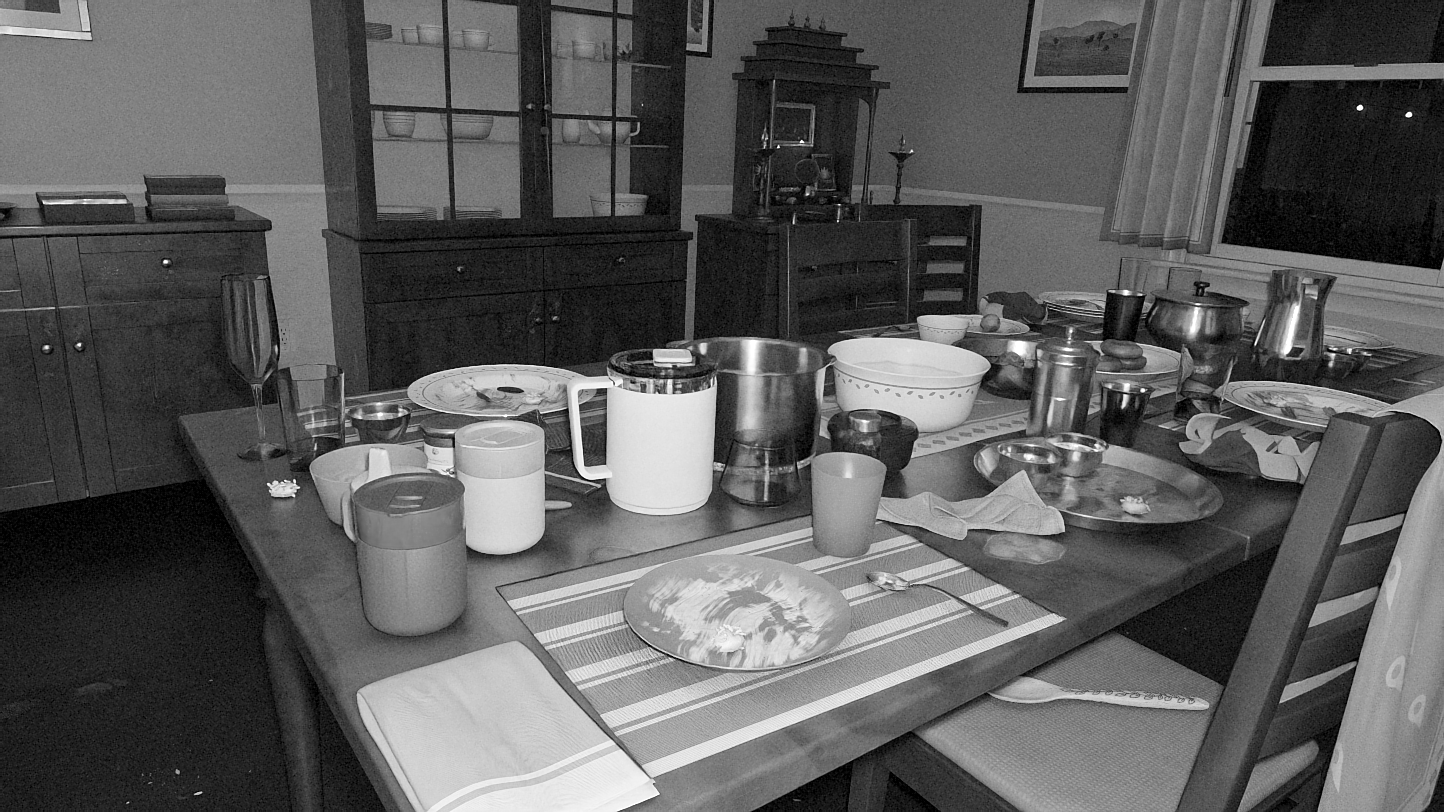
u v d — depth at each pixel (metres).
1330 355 1.784
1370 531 0.837
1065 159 3.833
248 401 2.697
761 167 3.719
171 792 1.624
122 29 2.662
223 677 1.957
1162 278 3.562
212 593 2.291
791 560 0.903
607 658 0.724
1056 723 1.150
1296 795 1.185
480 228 3.047
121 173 2.749
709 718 0.656
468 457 0.854
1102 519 0.983
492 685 0.671
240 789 1.639
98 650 2.033
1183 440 1.335
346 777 1.680
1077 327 2.112
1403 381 1.739
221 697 1.891
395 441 1.169
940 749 1.130
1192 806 0.853
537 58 3.007
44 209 2.316
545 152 3.114
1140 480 1.160
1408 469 0.758
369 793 1.644
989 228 4.180
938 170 4.363
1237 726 0.809
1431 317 2.894
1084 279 3.840
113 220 2.408
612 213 3.331
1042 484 1.107
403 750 0.591
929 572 0.891
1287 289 1.623
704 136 3.948
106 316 2.425
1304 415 1.467
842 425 1.130
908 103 4.450
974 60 4.119
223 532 2.620
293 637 0.775
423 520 0.707
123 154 2.740
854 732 0.658
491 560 0.878
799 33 3.884
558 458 1.151
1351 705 0.794
